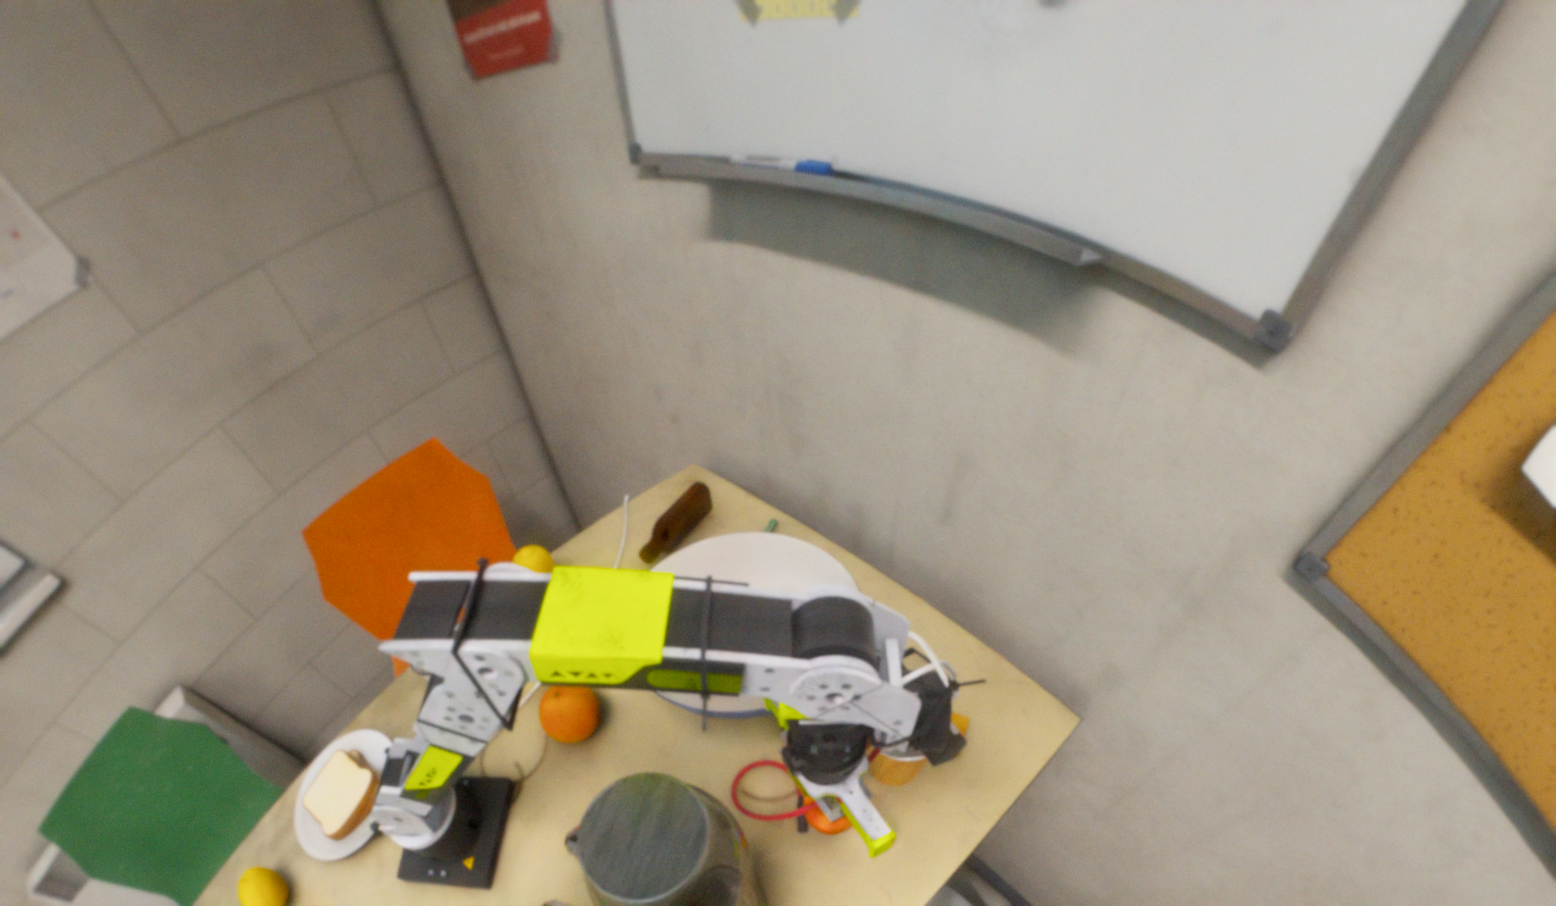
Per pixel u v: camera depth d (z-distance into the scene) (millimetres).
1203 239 216
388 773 454
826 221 372
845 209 352
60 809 513
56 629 511
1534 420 154
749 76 255
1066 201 247
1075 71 167
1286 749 504
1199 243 220
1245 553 395
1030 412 438
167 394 465
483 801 604
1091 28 142
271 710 1058
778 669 306
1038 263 309
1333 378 236
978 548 632
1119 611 554
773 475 776
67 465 399
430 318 741
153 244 312
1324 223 163
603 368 797
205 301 418
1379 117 106
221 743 747
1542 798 280
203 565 709
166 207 293
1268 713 494
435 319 750
